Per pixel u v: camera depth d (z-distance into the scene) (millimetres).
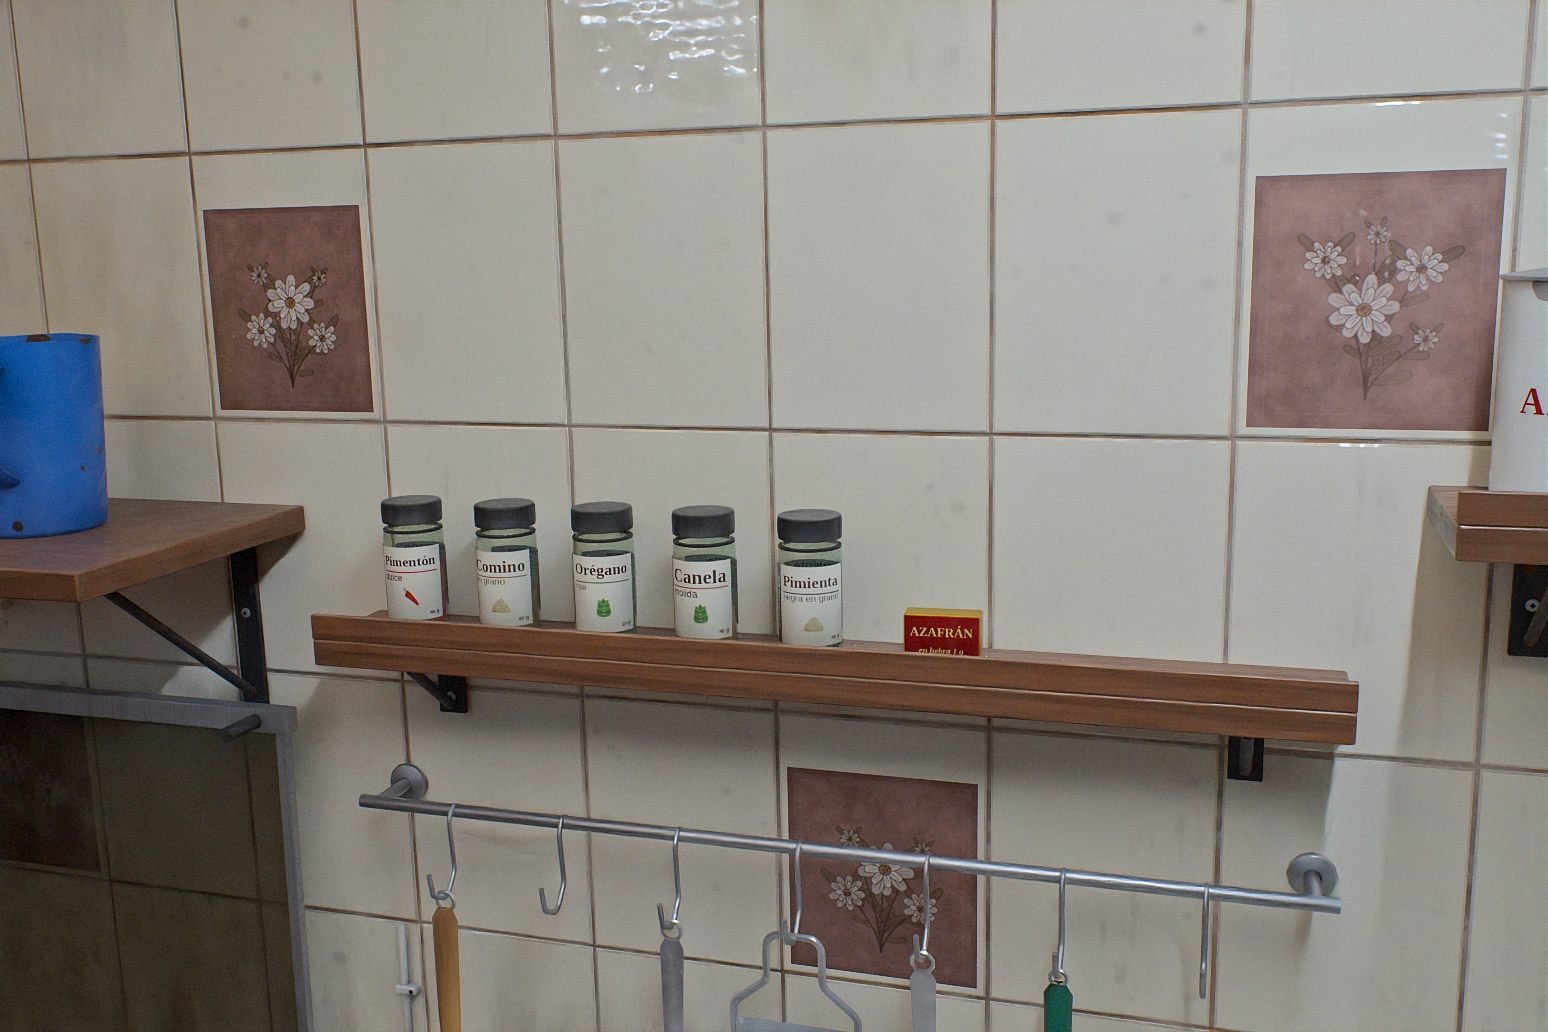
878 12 937
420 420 1093
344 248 1085
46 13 1126
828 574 956
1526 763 903
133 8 1102
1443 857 928
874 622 1014
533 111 1020
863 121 953
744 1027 1027
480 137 1036
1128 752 977
